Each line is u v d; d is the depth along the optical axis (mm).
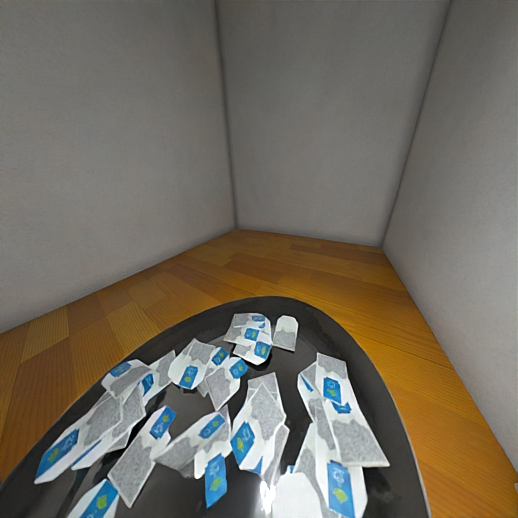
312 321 265
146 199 500
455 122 251
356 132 503
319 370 180
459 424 138
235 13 556
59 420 138
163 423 154
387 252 513
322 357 199
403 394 167
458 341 186
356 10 393
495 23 190
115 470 121
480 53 211
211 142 706
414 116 411
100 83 348
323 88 506
